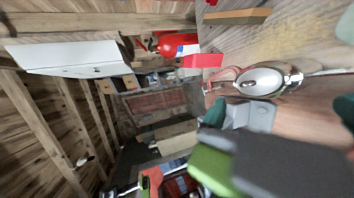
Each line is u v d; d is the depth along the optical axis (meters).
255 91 0.149
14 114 0.673
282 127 0.194
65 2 0.312
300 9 0.127
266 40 0.170
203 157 0.061
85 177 1.261
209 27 0.276
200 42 0.335
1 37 0.315
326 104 0.134
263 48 0.178
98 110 1.760
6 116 0.635
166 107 2.908
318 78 0.120
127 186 0.340
